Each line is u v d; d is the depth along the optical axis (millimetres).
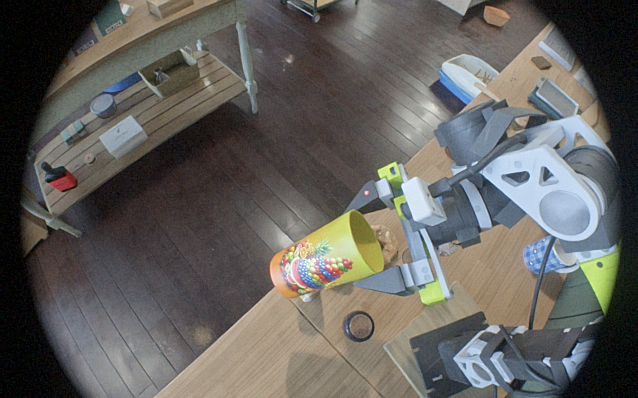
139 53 1000
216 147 1729
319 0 2339
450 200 254
